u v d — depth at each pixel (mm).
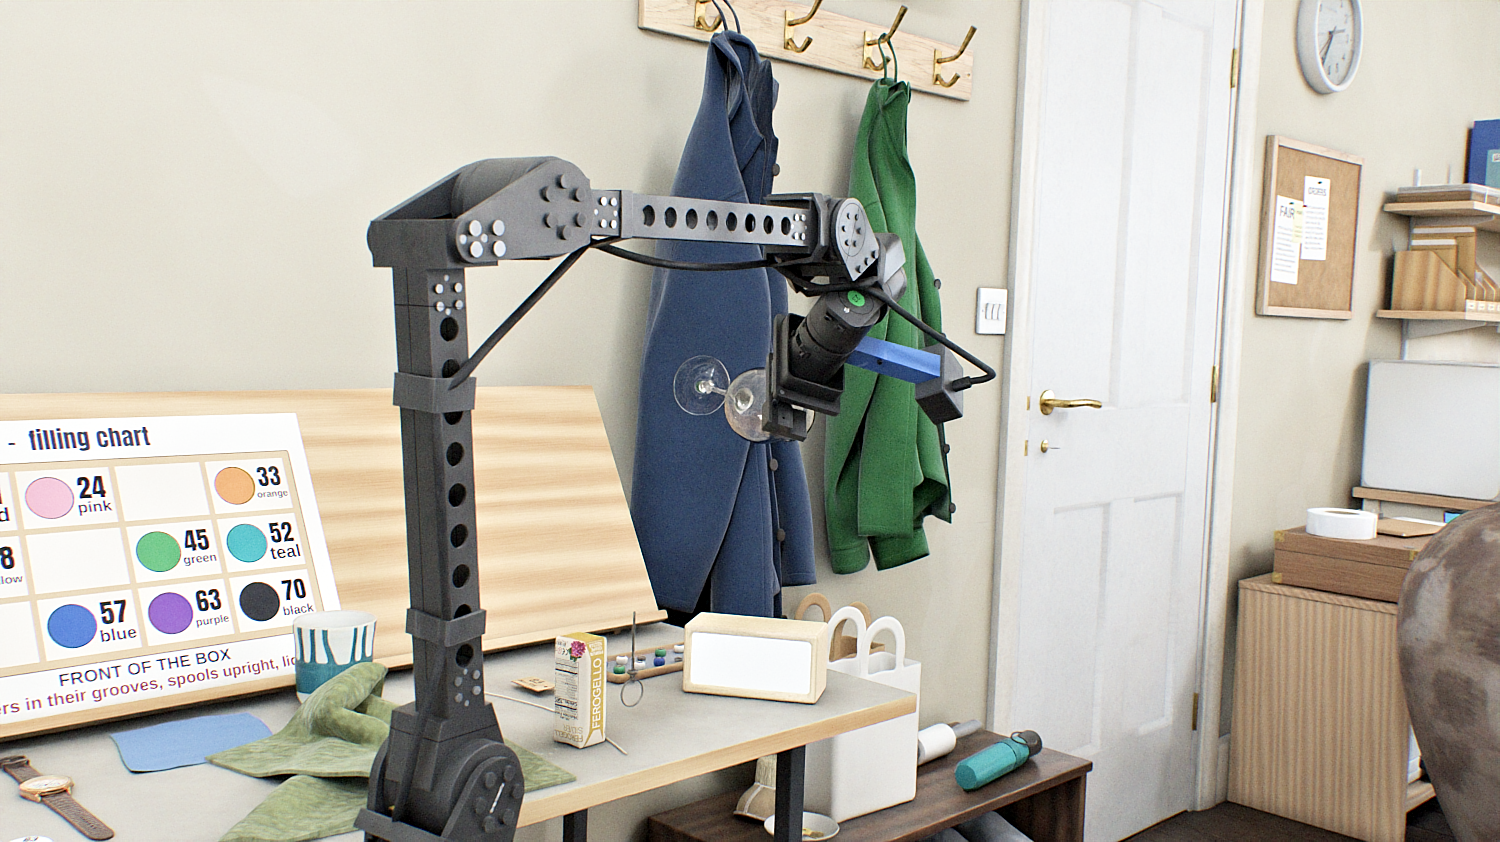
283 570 1488
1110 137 2906
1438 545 2811
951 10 2468
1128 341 3000
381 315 1709
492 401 1770
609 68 1932
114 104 1469
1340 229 3704
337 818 1095
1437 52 4128
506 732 1352
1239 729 3432
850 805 2079
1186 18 3071
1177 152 3111
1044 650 2855
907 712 1534
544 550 1727
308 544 1519
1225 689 3459
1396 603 3200
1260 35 3276
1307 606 3303
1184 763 3336
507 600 1661
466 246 848
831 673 1617
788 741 1396
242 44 1561
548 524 1748
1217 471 3318
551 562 1727
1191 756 3358
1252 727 3409
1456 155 4309
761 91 1970
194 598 1412
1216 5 3158
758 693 1494
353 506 1576
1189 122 3139
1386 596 3203
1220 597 3359
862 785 2092
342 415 1615
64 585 1335
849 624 2398
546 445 1799
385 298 1711
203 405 1506
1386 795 3187
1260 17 3269
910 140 2414
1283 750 3355
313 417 1589
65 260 1446
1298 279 3544
